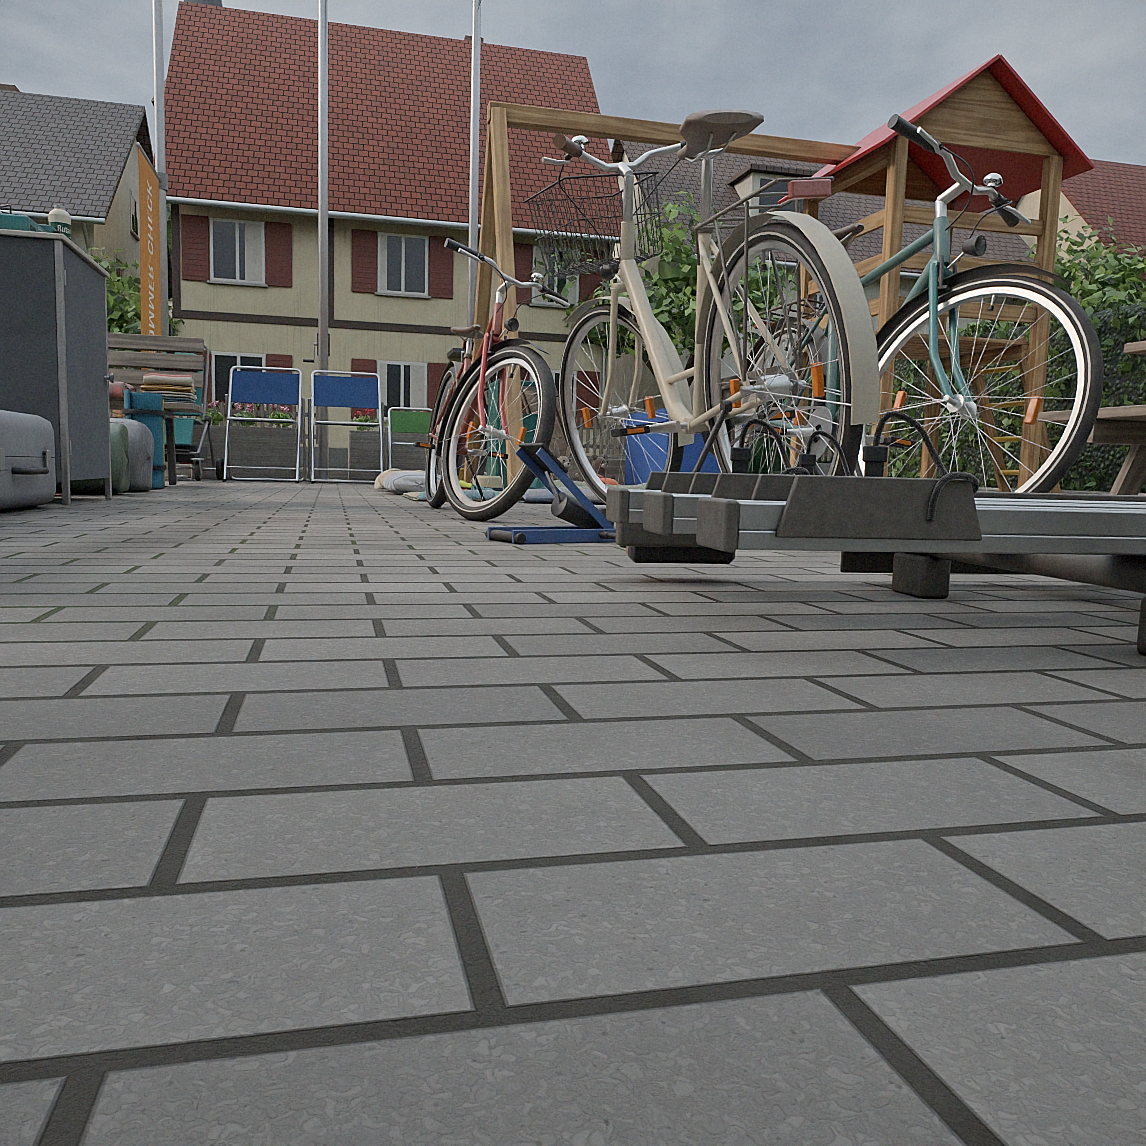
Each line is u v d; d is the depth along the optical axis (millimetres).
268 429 7626
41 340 2881
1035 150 5612
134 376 5431
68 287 2945
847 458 1923
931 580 1215
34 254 2850
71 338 2979
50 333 2885
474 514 2693
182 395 5213
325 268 7722
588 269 3080
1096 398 2226
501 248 5067
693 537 1299
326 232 7698
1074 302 2317
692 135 2258
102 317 3384
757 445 7856
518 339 2709
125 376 5420
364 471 7844
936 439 6796
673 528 955
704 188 2366
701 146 2336
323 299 7740
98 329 3325
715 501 788
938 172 6494
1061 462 2252
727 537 764
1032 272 2449
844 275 1861
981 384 6554
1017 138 5575
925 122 5423
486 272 5740
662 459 5366
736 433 3830
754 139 5692
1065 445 2251
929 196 6613
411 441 7908
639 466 5765
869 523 779
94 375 3269
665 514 949
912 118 5273
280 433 7652
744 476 954
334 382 7436
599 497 3413
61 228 3283
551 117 5391
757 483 845
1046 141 5623
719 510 776
